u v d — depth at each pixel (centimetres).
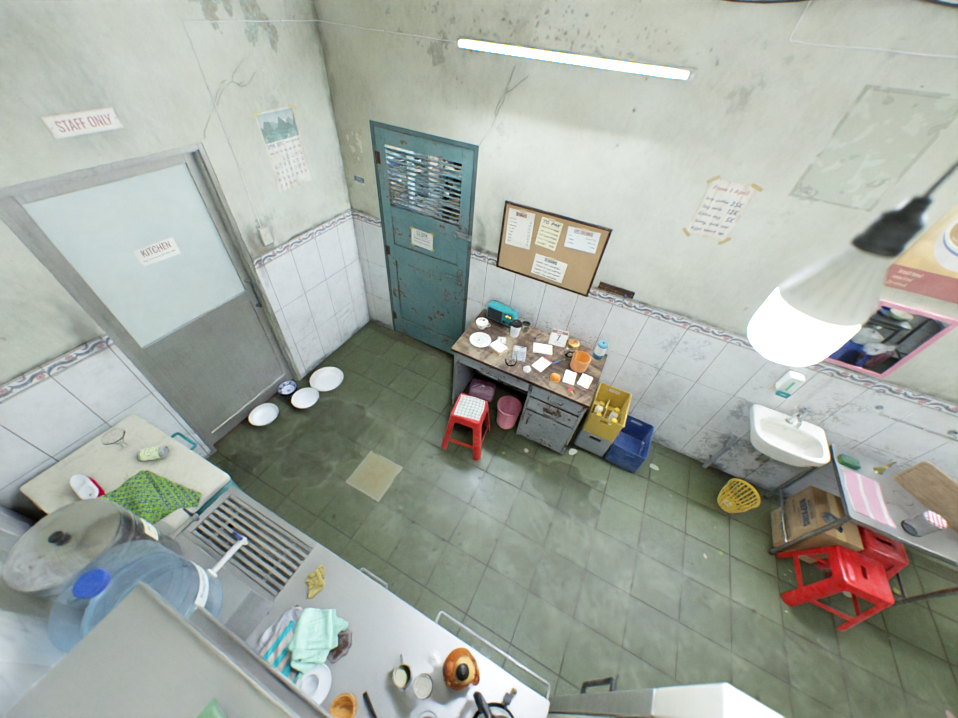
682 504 278.7
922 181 153.3
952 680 215.9
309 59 232.4
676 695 73.1
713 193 187.7
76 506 115.2
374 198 294.0
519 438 310.0
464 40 192.9
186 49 176.9
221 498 175.6
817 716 200.0
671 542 258.3
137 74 165.0
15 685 76.9
